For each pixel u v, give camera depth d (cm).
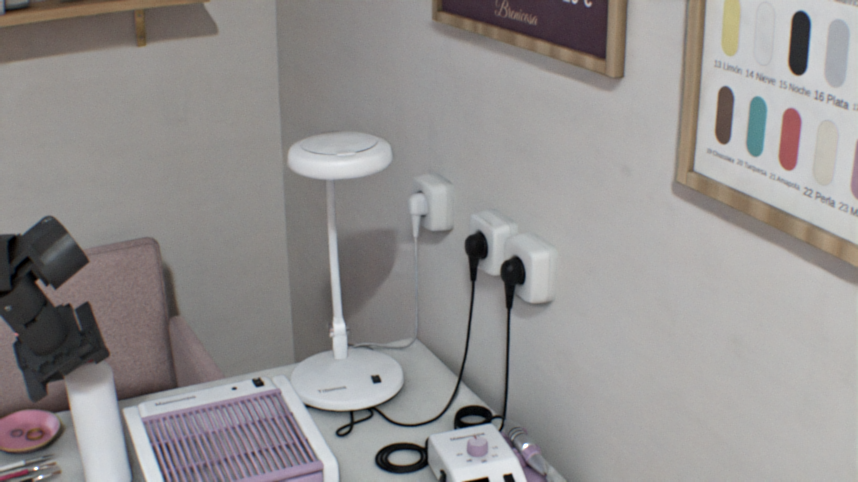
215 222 227.1
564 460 131.4
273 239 235.6
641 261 108.2
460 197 146.9
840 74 75.8
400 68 158.7
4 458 128.0
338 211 198.5
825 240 79.7
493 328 144.4
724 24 87.7
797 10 78.8
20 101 195.9
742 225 91.8
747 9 84.5
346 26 177.5
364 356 153.7
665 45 97.4
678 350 104.5
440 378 152.4
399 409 143.7
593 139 112.6
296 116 213.7
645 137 103.5
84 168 207.9
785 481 91.1
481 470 120.0
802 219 83.0
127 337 197.9
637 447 114.7
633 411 114.3
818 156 80.0
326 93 193.3
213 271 231.3
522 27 120.9
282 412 132.6
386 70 164.1
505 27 124.6
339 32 181.2
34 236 100.2
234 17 211.7
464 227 147.4
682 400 105.1
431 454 126.9
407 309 173.7
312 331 230.5
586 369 122.6
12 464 124.3
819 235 80.3
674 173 100.1
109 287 193.4
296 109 212.9
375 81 169.2
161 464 116.6
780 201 85.4
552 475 127.7
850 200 77.4
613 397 117.9
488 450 123.5
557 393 130.3
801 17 78.5
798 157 82.3
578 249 119.7
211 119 217.8
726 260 94.8
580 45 110.1
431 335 165.9
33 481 121.4
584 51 109.7
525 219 130.3
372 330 192.2
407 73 156.5
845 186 77.7
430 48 147.3
